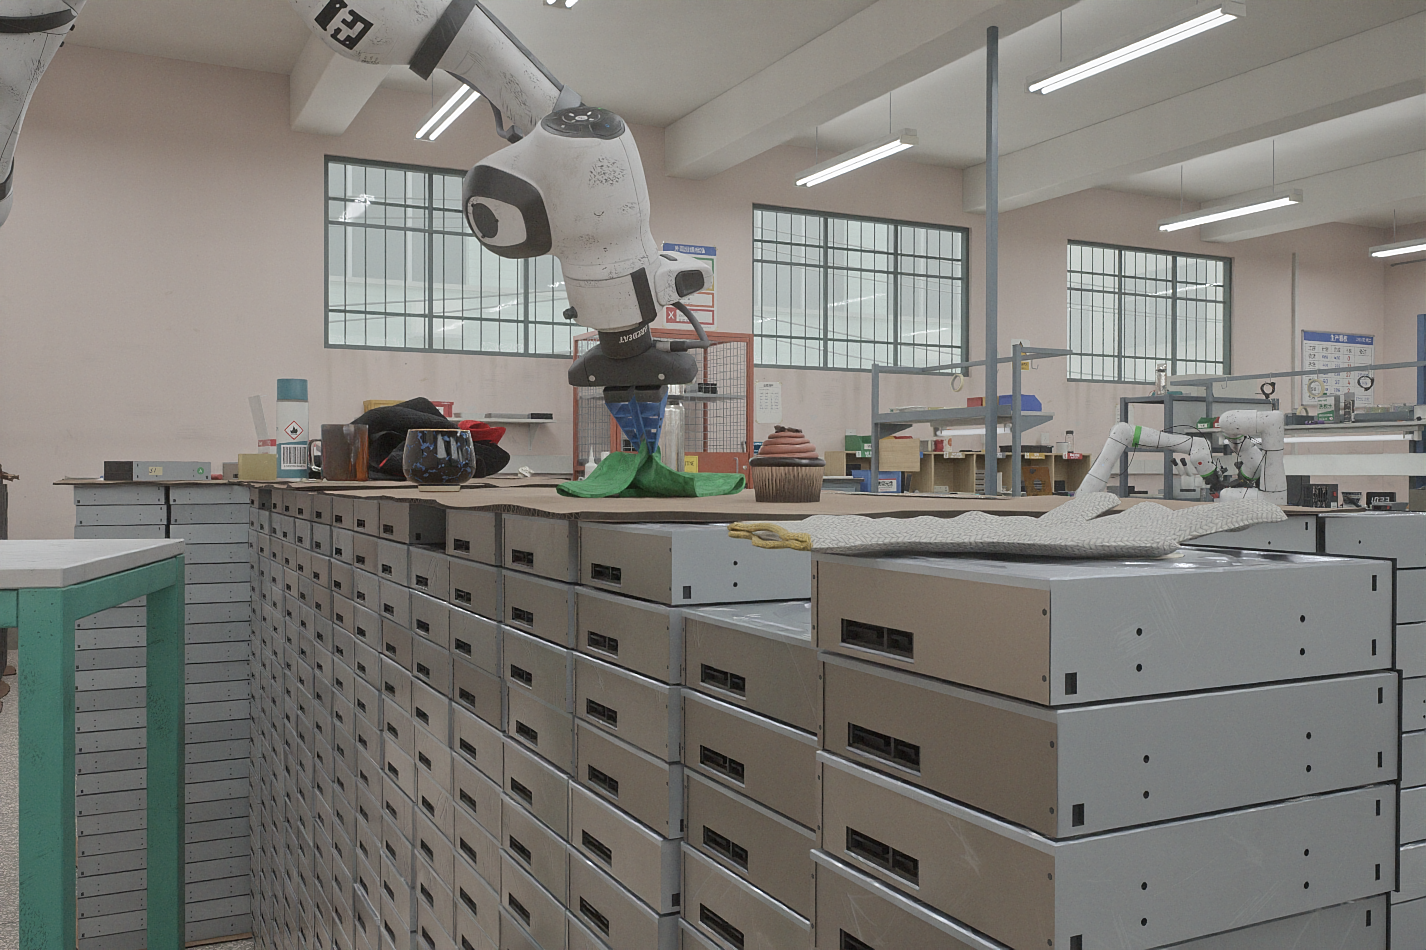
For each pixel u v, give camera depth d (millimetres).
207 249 7260
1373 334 12069
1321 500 6676
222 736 2614
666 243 8608
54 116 6895
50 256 6891
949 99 7934
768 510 779
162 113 7145
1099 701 403
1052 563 458
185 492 2578
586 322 1092
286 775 1985
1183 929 413
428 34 1101
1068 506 575
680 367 1125
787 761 555
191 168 7218
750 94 7472
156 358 7140
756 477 1029
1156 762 406
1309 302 11643
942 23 5784
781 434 1026
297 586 1878
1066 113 8240
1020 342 10053
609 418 7694
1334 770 447
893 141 7324
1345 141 8929
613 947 723
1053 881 388
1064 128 8602
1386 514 970
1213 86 7582
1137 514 564
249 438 7374
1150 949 411
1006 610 405
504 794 915
